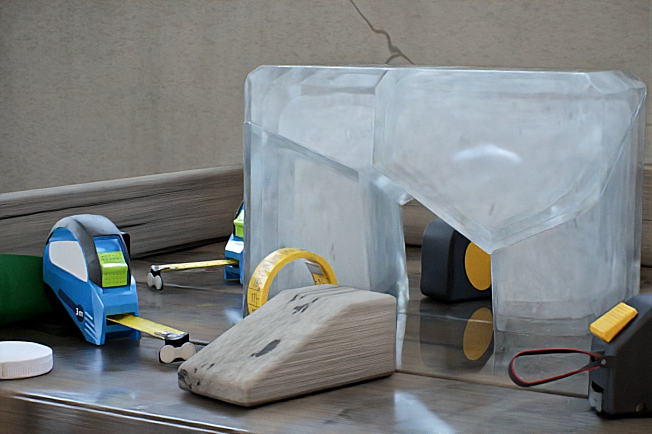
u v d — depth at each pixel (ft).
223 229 4.673
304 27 5.062
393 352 2.845
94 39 5.527
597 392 2.609
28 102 5.718
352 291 2.875
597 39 4.546
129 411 2.588
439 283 3.669
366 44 4.949
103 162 5.561
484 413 2.598
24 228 3.871
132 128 5.476
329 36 5.018
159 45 5.377
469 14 4.750
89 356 3.017
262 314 2.808
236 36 5.205
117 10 5.459
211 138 5.302
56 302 3.263
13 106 5.759
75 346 3.111
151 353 3.052
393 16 4.888
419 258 4.396
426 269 3.708
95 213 4.119
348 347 2.754
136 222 4.283
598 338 2.627
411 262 4.317
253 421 2.526
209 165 5.318
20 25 5.700
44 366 2.852
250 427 2.487
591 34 4.554
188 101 5.336
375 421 2.535
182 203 4.472
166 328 3.037
